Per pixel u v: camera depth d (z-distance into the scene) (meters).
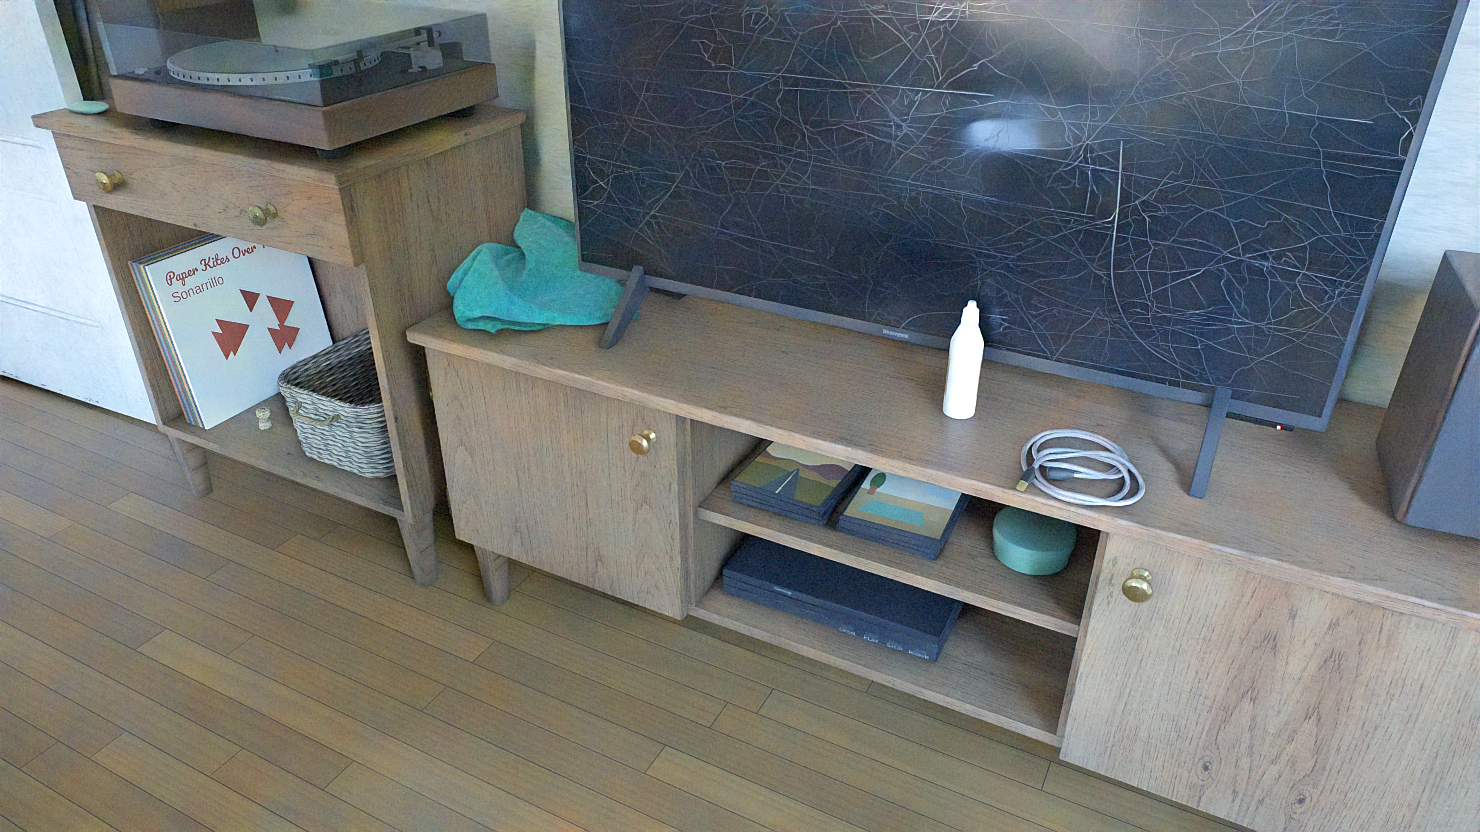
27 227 2.115
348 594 1.750
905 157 1.179
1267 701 1.086
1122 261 1.116
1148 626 1.114
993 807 1.375
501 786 1.402
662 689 1.560
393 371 1.548
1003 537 1.275
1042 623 1.215
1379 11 0.914
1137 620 1.117
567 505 1.475
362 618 1.697
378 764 1.434
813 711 1.522
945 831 1.342
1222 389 1.125
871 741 1.473
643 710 1.523
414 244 1.525
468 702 1.536
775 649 1.636
